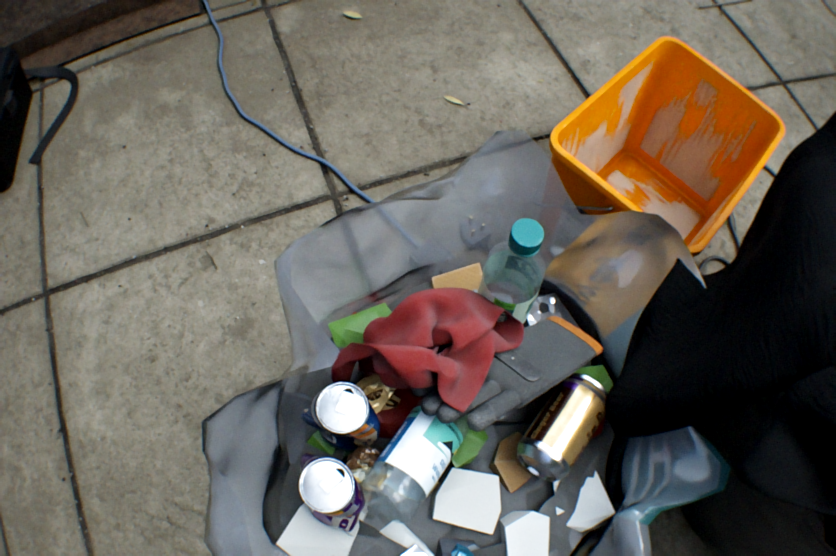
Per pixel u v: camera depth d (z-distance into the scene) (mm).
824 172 579
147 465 1002
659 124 1191
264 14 1471
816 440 504
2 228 1194
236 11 1474
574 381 713
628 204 872
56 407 1038
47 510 953
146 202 1225
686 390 613
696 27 1513
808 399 496
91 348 1088
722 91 1026
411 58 1404
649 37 1476
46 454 997
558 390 718
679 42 1033
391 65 1394
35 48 1420
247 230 1199
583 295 818
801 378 526
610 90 980
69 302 1126
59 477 981
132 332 1104
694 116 1112
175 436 1025
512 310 709
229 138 1295
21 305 1125
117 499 975
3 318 1106
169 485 989
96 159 1272
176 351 1090
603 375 780
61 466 990
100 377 1066
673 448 684
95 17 1441
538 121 1331
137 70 1388
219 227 1203
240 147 1285
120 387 1058
